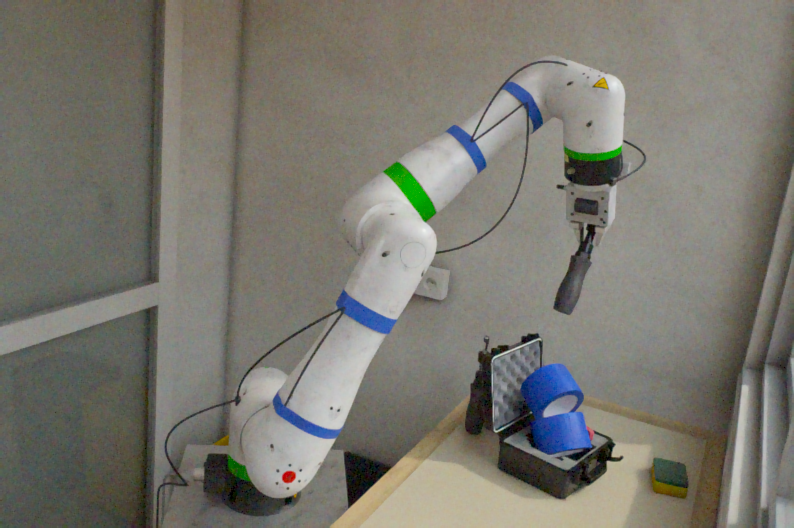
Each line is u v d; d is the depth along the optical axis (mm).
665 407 1974
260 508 1382
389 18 2117
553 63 1353
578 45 1900
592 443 1539
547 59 1374
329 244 2351
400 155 2182
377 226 1197
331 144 2279
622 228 1936
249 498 1382
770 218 1777
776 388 1581
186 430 2519
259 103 2369
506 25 1972
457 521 1329
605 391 2039
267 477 1185
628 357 1993
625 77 1864
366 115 2207
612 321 1994
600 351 2024
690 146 1826
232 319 2588
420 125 2136
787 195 1668
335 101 2245
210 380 2581
